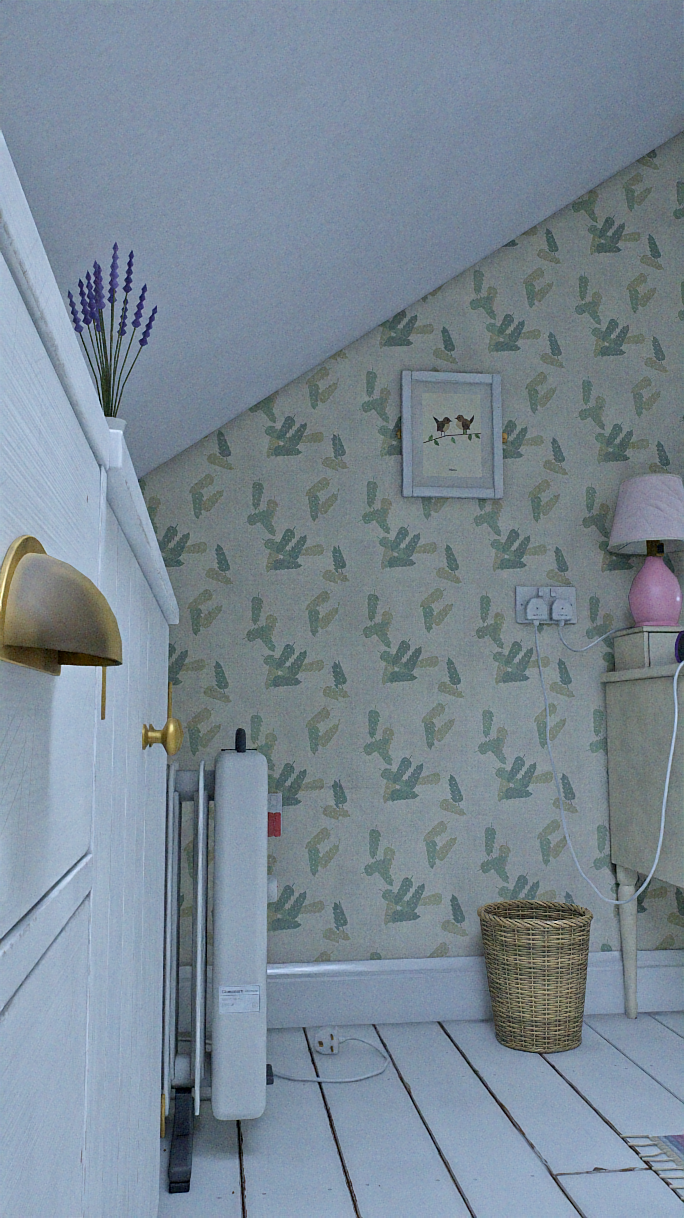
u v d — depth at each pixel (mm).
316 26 1045
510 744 2239
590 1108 1647
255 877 1441
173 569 2187
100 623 279
